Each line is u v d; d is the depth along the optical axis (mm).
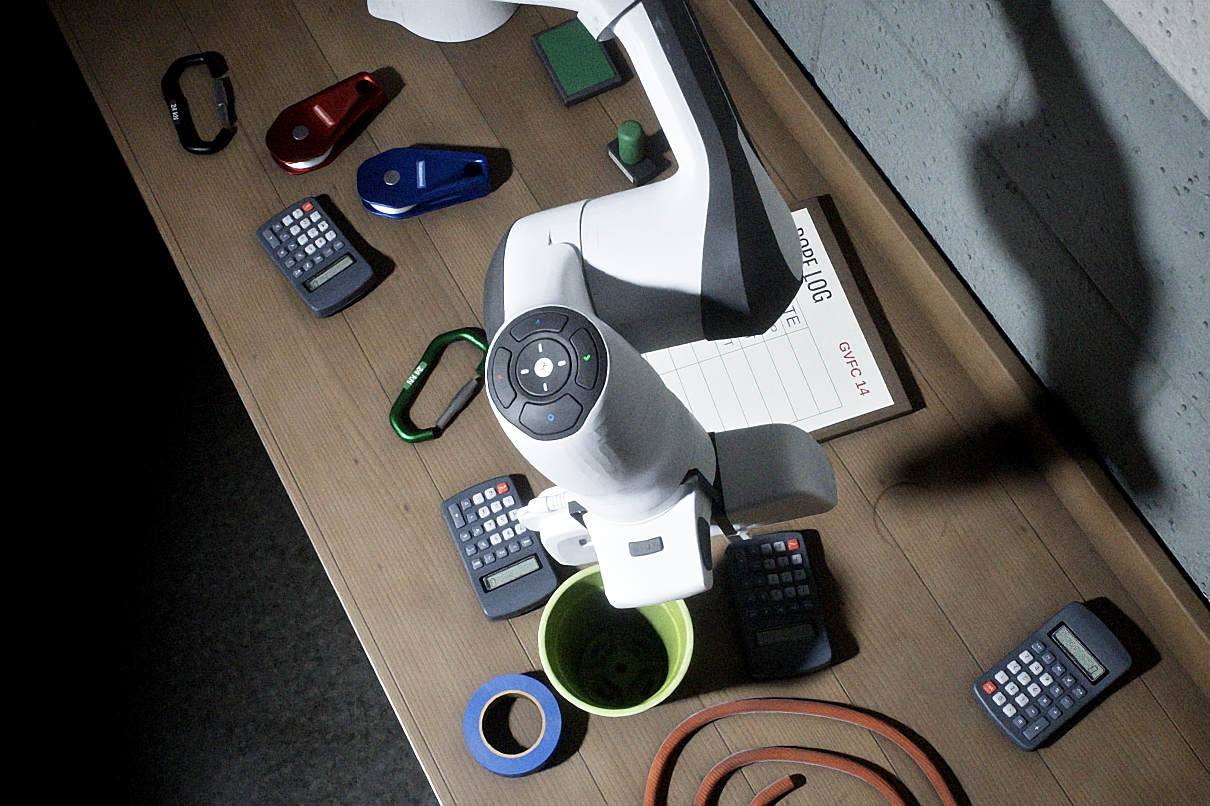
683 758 1147
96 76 1446
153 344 2313
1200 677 1131
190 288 1343
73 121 2496
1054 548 1198
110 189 2436
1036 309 1135
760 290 784
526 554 1208
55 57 2553
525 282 795
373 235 1354
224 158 1398
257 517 2186
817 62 1296
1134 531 1129
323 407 1287
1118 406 1089
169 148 1406
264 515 2186
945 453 1237
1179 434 1027
